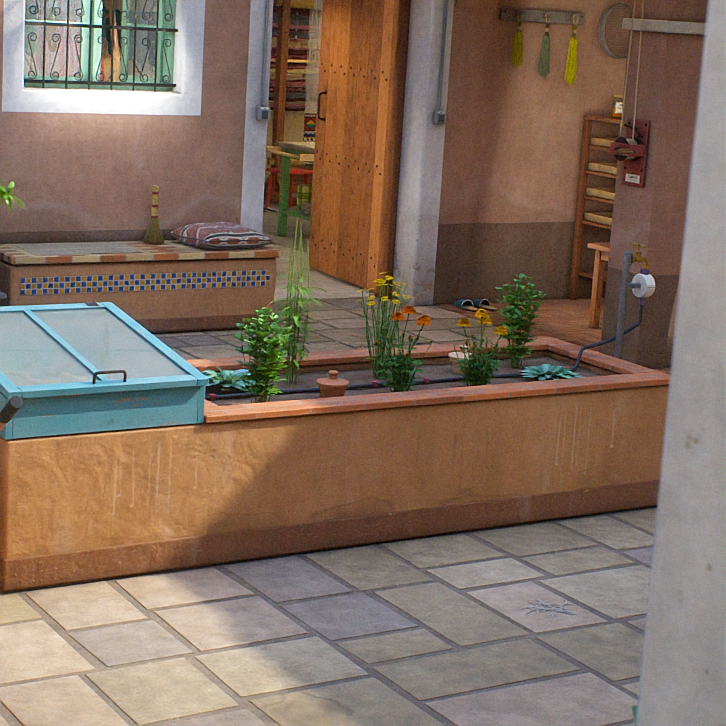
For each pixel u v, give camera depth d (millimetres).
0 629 4815
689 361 2059
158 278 9007
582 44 10685
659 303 8923
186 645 4793
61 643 4741
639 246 6610
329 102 11212
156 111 9265
